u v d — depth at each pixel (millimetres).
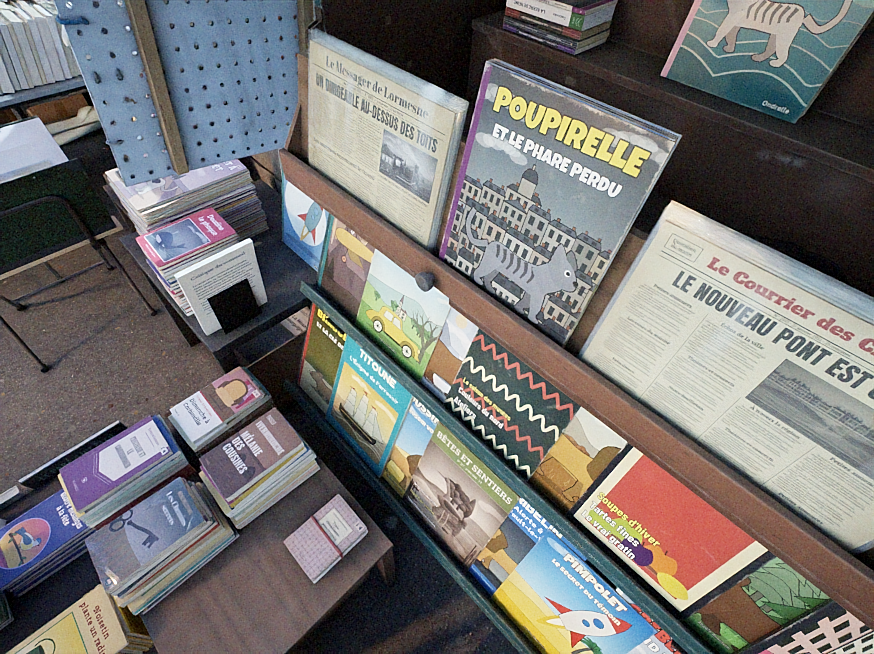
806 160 649
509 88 453
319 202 756
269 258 1278
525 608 873
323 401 1174
